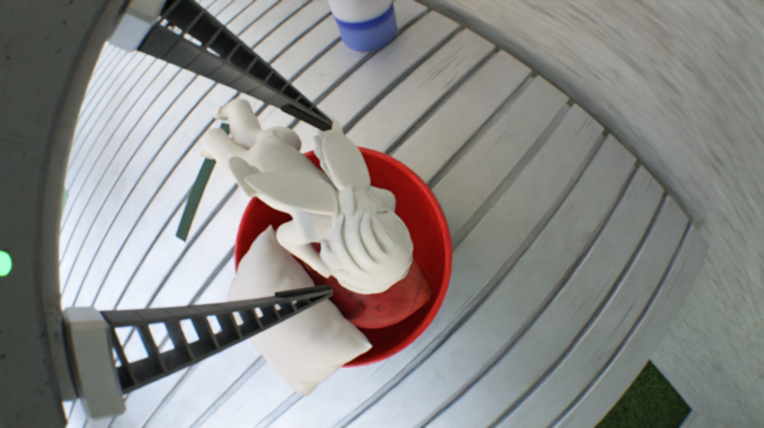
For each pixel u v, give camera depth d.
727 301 0.284
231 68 0.089
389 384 0.275
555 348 0.252
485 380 0.254
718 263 0.275
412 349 0.270
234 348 0.289
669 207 0.261
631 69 0.237
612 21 0.211
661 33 0.173
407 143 0.314
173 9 0.069
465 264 0.282
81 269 0.346
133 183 0.359
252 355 0.285
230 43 0.090
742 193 0.185
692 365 0.505
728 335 0.309
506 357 0.257
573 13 0.242
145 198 0.348
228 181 0.332
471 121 0.312
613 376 0.233
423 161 0.308
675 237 0.253
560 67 0.327
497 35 0.368
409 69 0.340
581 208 0.278
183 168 0.348
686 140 0.230
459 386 0.256
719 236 0.252
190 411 0.275
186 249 0.328
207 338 0.076
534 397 0.243
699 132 0.206
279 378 0.276
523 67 0.319
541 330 0.258
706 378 0.458
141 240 0.335
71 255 0.357
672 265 0.249
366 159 0.245
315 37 0.365
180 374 0.288
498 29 0.356
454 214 0.293
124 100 0.410
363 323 0.188
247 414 0.270
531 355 0.254
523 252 0.286
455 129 0.312
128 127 0.389
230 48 0.092
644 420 0.724
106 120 0.410
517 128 0.304
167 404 0.280
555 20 0.270
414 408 0.256
